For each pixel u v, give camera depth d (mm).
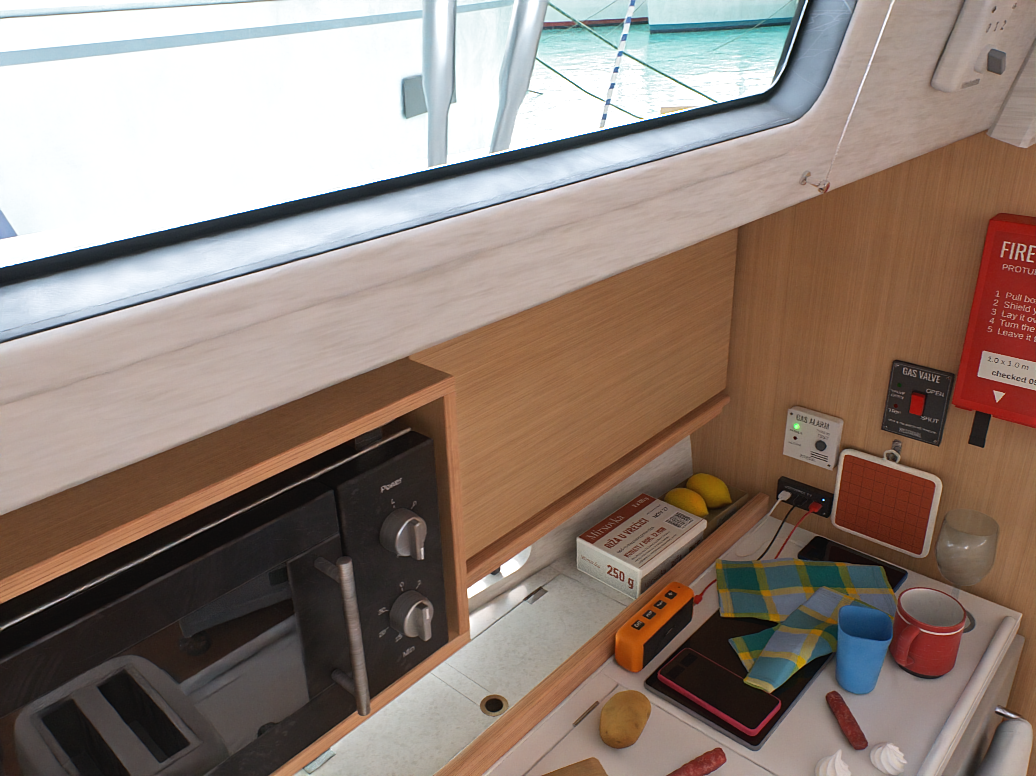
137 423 388
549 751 1052
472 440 996
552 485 1146
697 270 1288
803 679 1133
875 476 1335
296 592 716
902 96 799
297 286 402
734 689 1107
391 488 769
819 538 1412
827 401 1371
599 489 1218
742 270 1395
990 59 802
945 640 1102
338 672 772
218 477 651
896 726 1069
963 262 1167
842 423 1357
